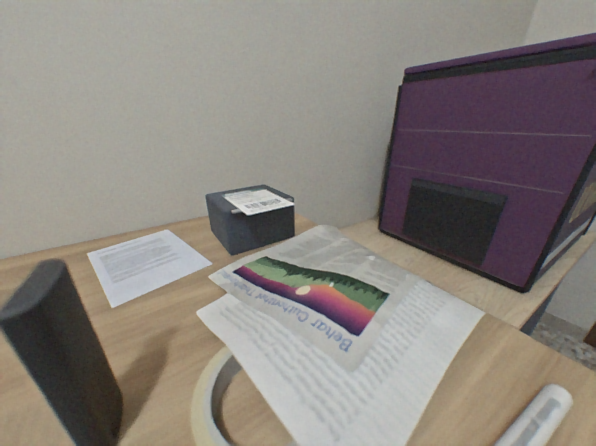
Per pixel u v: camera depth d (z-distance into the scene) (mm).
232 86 477
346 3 544
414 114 577
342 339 194
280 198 388
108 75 377
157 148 446
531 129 417
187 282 316
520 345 221
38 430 164
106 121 394
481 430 163
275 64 507
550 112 394
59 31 335
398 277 255
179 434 163
